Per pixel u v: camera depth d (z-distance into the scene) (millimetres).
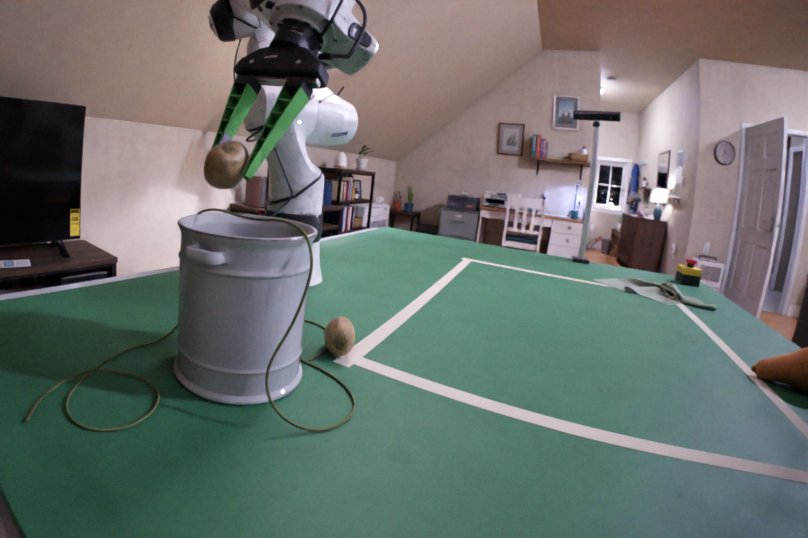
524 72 4107
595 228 6153
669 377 342
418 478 247
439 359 452
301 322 377
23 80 1497
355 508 219
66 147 1620
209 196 2690
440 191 4906
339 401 358
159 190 2356
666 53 2909
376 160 4751
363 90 3043
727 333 438
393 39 2546
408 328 553
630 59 3409
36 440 245
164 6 1542
